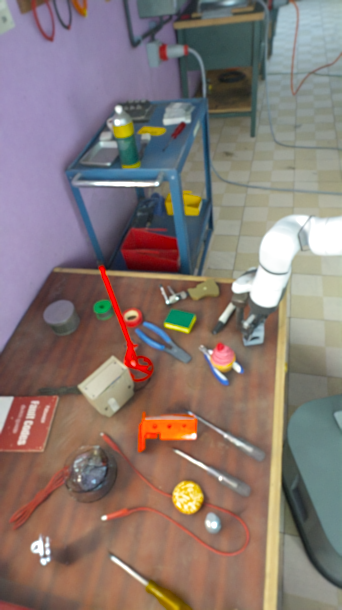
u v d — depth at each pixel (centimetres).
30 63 113.8
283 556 111.5
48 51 121.9
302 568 109.0
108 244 181.4
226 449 83.4
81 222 153.5
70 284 127.6
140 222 185.0
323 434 104.5
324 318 168.0
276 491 76.3
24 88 112.2
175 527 74.4
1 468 87.3
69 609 67.9
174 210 127.3
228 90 312.7
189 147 130.2
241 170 263.6
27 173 117.1
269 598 65.2
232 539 71.8
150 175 119.2
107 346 107.4
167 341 104.4
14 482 84.7
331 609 102.2
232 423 87.2
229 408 89.8
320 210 221.0
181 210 126.7
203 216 181.3
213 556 70.4
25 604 69.2
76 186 120.9
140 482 81.1
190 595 66.9
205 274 197.4
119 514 76.0
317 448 102.2
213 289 115.0
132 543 73.6
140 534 74.4
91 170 122.8
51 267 135.0
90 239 147.1
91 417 93.0
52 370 104.3
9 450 89.2
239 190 246.8
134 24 188.0
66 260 144.7
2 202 107.4
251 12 236.2
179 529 74.1
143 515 76.7
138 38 187.9
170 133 136.7
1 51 101.7
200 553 71.0
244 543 71.1
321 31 459.3
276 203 231.6
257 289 82.8
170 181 118.9
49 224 131.3
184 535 73.3
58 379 102.0
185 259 144.0
